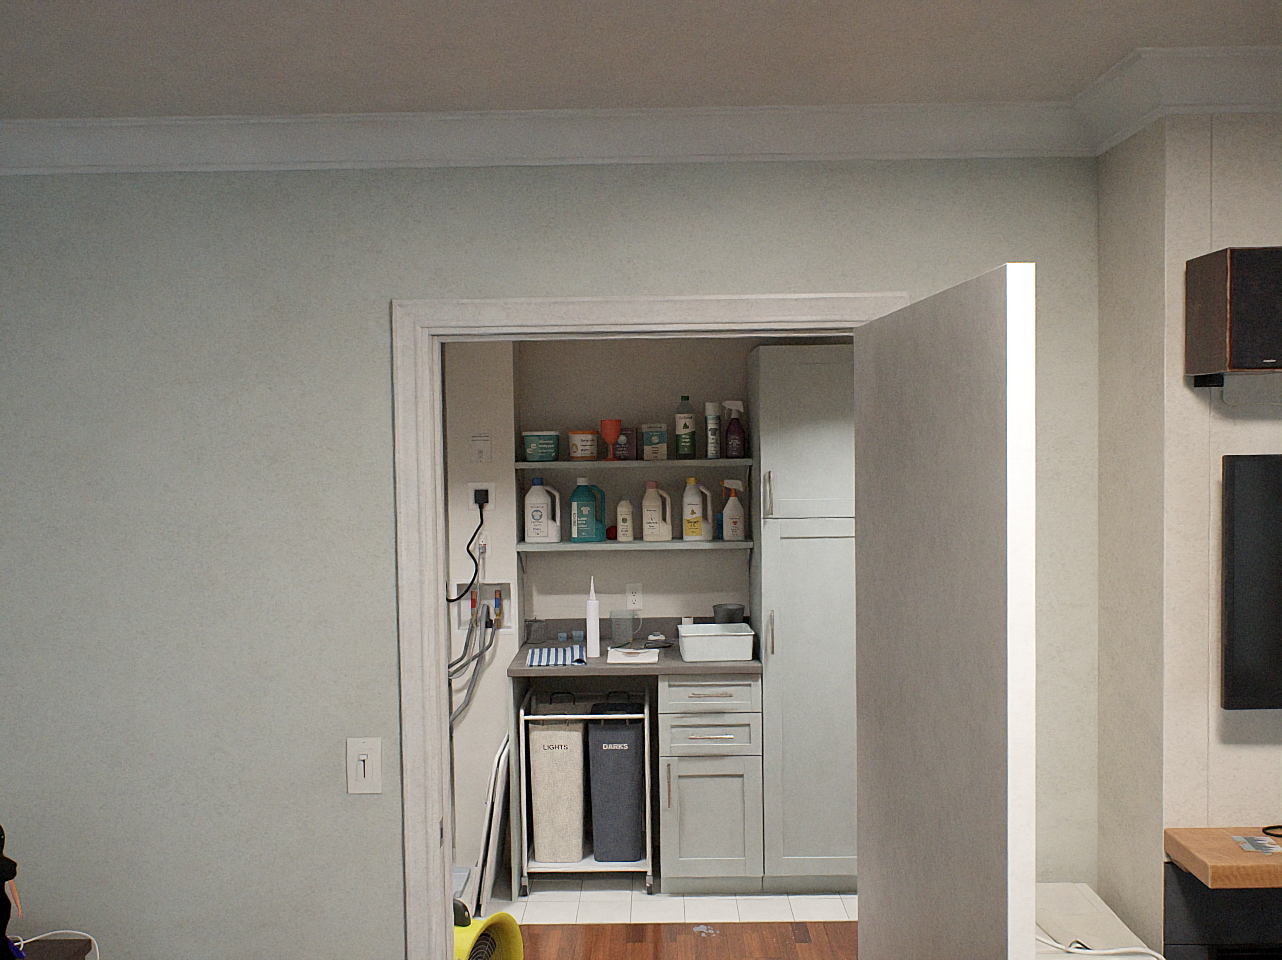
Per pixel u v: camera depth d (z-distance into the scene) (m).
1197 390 1.974
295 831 2.328
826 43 1.824
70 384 2.295
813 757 4.357
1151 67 1.908
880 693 2.075
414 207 2.274
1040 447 2.282
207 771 2.325
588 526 4.706
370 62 1.884
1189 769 2.001
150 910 2.338
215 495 2.301
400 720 2.317
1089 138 2.241
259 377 2.291
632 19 1.704
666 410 4.882
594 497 4.721
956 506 1.590
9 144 2.248
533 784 4.474
